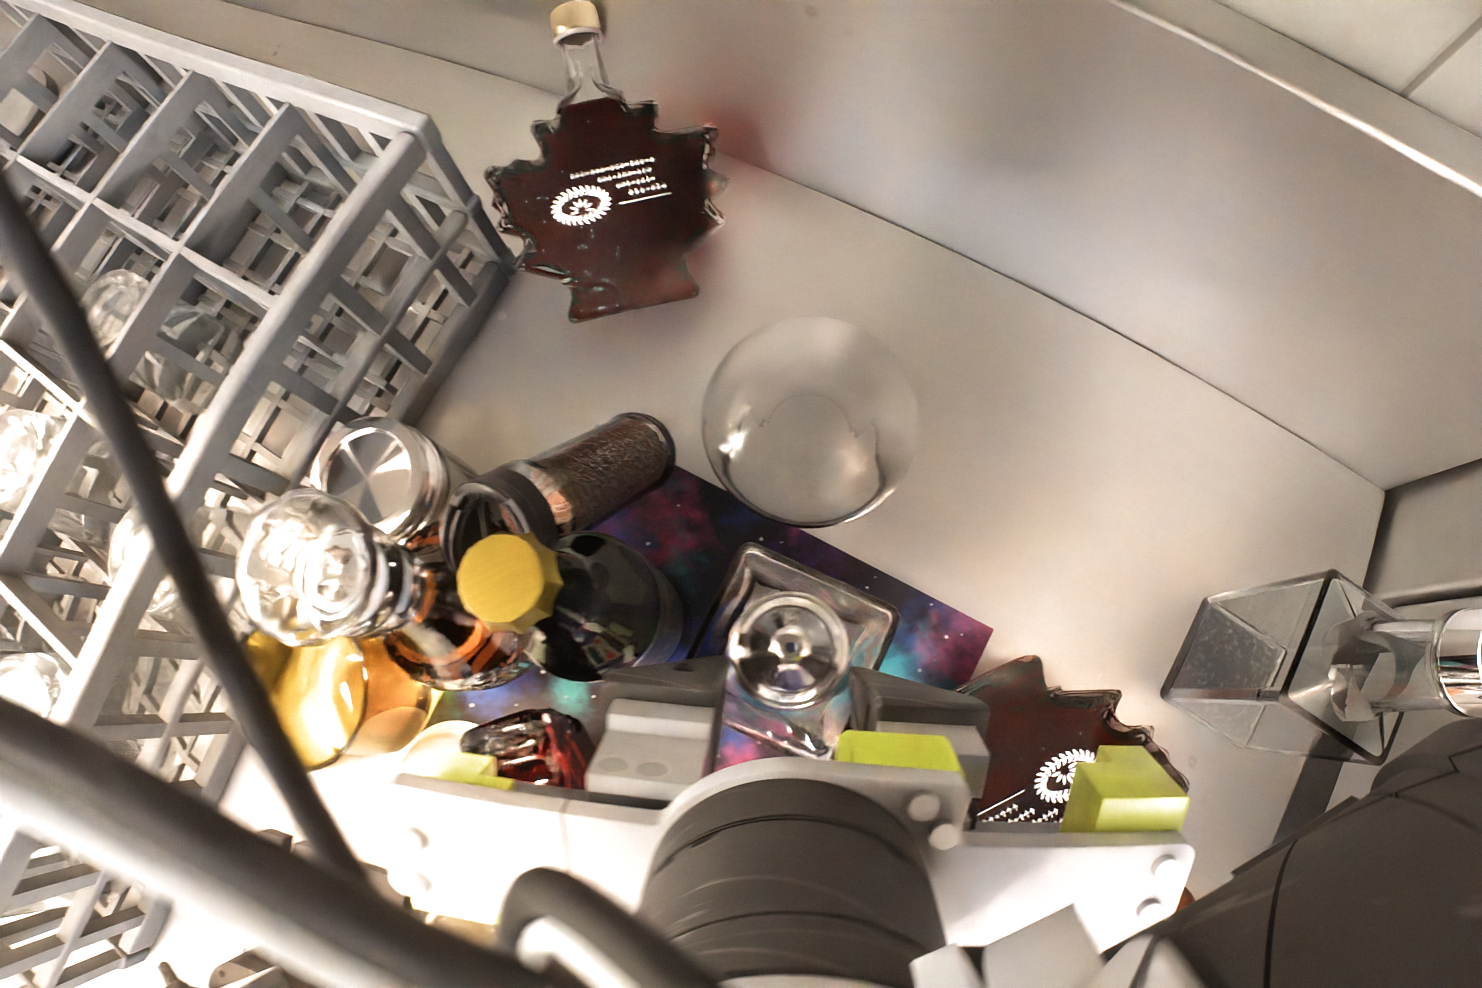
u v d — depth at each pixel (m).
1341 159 0.222
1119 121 0.271
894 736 0.144
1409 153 0.204
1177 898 0.128
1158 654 0.362
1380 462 0.355
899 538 0.383
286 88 0.310
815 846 0.107
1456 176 0.201
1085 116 0.279
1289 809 0.353
